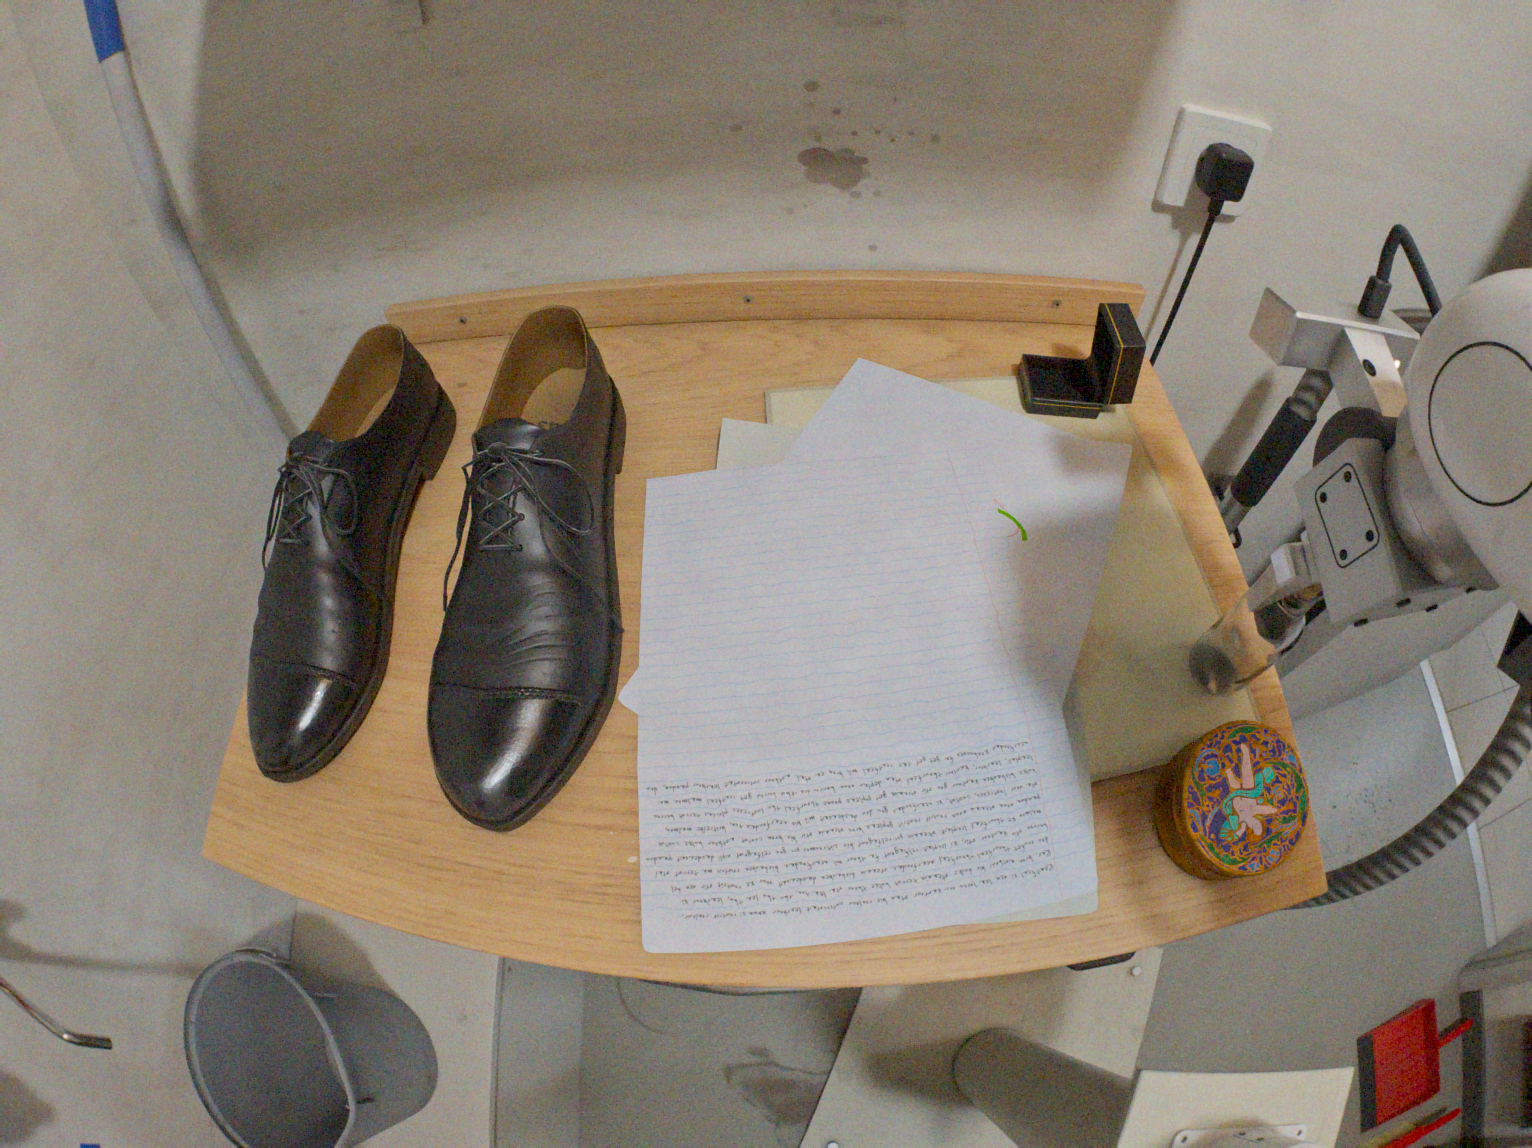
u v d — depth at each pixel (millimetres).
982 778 290
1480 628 1186
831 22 342
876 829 279
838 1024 852
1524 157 303
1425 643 883
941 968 239
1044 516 387
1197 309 509
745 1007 873
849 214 457
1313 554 204
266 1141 273
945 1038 817
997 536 378
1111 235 459
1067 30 334
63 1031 133
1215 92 351
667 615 354
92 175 323
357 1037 395
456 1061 512
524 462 315
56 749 305
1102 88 364
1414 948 742
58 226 308
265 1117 308
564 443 338
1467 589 164
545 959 240
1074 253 475
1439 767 983
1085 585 350
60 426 348
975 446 423
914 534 380
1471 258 408
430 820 278
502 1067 559
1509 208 350
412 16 306
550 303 495
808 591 359
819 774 295
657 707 321
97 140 299
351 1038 385
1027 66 358
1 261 247
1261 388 580
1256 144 369
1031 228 460
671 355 492
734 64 365
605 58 356
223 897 481
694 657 338
